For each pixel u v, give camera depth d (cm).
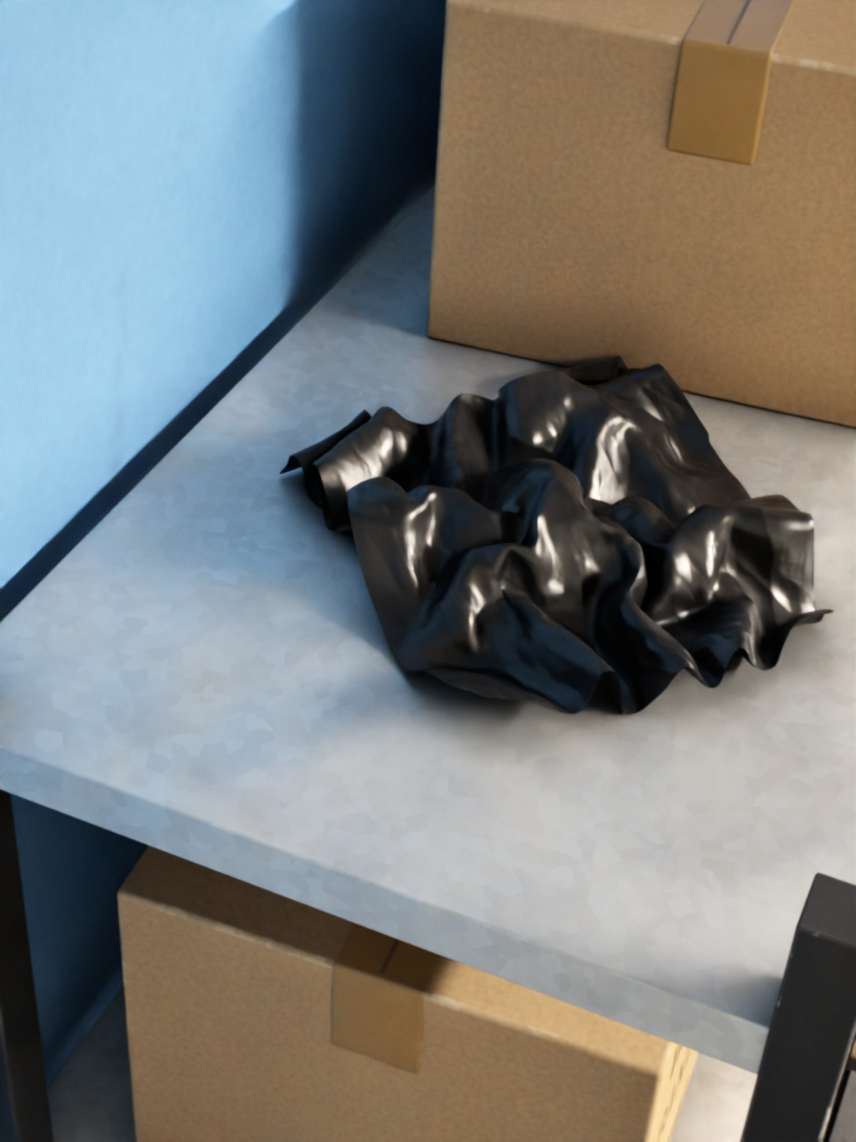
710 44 91.8
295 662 84.2
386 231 122.2
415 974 85.7
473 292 104.3
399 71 116.3
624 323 102.5
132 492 93.8
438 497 86.4
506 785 78.7
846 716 83.3
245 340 106.4
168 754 79.1
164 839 78.0
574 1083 84.9
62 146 82.2
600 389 98.4
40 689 81.9
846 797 79.3
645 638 82.4
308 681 83.3
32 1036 95.3
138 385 95.6
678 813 78.0
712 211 96.9
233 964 89.0
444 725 81.5
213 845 76.8
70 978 109.4
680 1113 106.9
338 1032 88.7
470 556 84.7
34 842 99.7
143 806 77.3
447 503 86.4
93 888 108.7
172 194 93.1
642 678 82.8
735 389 102.7
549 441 94.8
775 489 97.0
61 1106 105.0
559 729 81.6
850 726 82.8
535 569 84.5
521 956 72.8
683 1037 71.5
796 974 66.8
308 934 87.3
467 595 84.4
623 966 71.3
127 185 88.6
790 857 76.3
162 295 95.2
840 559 92.5
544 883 74.5
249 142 99.5
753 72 91.8
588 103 95.6
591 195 98.5
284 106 102.2
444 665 84.3
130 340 93.4
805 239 96.2
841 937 65.1
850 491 97.2
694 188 96.5
